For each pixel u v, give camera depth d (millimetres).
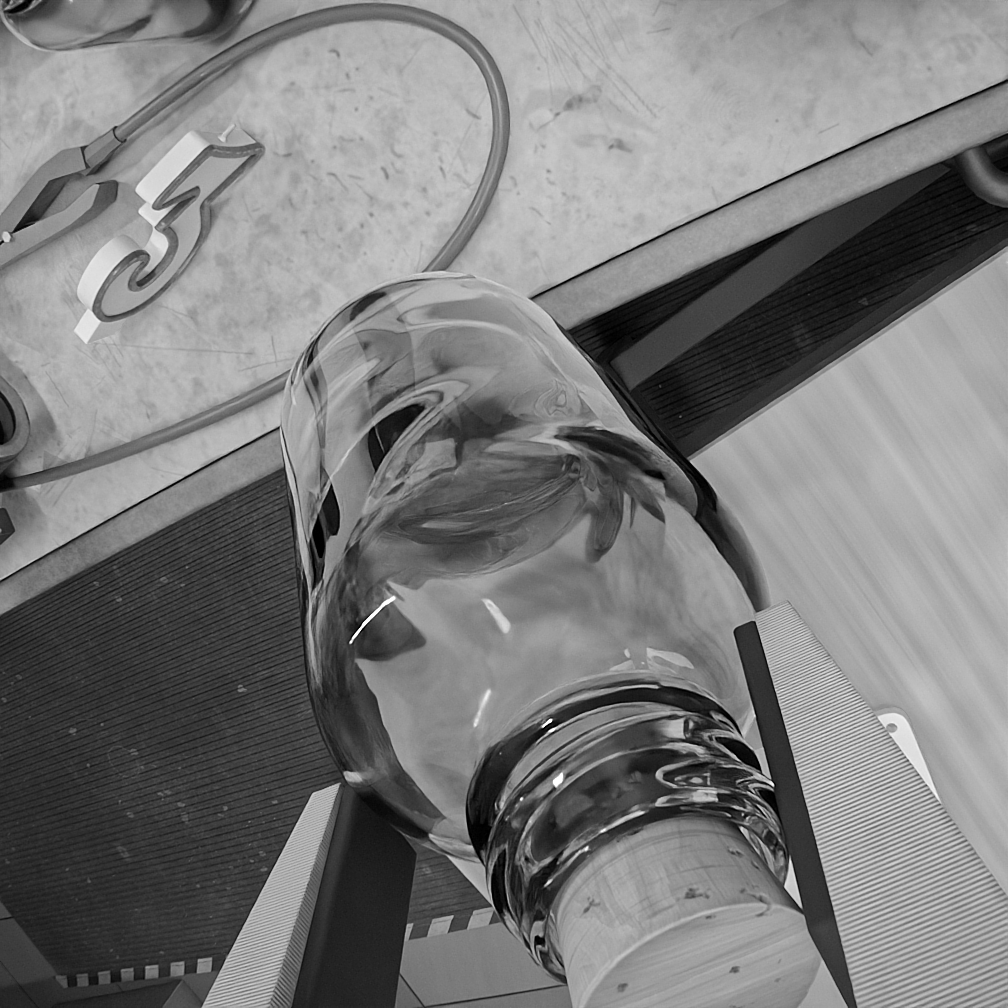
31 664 1640
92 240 313
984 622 438
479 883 569
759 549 454
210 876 1708
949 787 471
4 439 321
